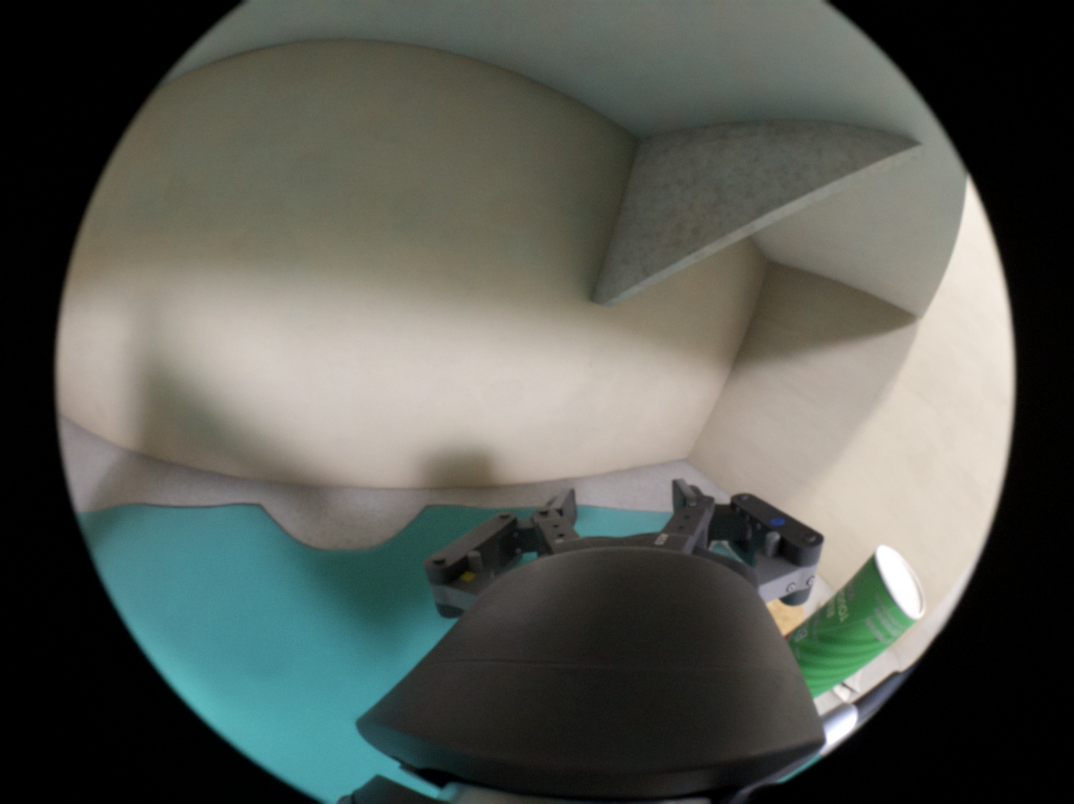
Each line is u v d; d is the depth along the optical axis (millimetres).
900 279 130
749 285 381
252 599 97
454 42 106
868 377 232
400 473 269
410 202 174
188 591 58
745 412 422
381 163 151
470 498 293
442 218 189
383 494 256
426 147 159
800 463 320
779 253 320
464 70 134
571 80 145
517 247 223
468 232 202
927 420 130
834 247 197
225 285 131
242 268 134
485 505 290
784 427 355
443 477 293
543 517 126
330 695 69
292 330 173
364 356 209
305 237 151
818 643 54
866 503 203
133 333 78
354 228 165
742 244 335
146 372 99
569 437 344
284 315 166
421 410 250
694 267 312
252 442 185
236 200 108
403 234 183
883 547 61
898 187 51
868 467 214
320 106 106
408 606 159
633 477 411
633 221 221
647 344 332
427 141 157
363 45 89
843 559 206
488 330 245
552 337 274
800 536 57
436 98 141
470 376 256
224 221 110
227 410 164
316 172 133
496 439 299
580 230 237
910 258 92
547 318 263
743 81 78
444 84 136
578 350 293
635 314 304
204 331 132
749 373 421
